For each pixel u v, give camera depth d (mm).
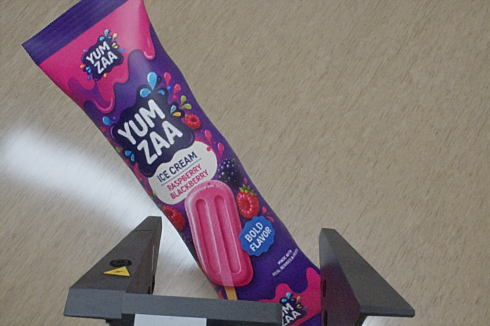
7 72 526
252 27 530
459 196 458
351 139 482
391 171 469
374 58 510
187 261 450
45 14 549
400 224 452
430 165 469
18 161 491
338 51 515
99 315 196
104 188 477
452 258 439
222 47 523
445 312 425
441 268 437
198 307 195
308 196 465
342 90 500
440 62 505
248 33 528
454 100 490
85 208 471
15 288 449
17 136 500
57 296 445
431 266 438
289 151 481
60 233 464
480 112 484
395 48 513
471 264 437
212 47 524
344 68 508
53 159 490
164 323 191
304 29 526
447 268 437
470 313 423
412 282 434
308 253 447
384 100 494
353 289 220
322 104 496
